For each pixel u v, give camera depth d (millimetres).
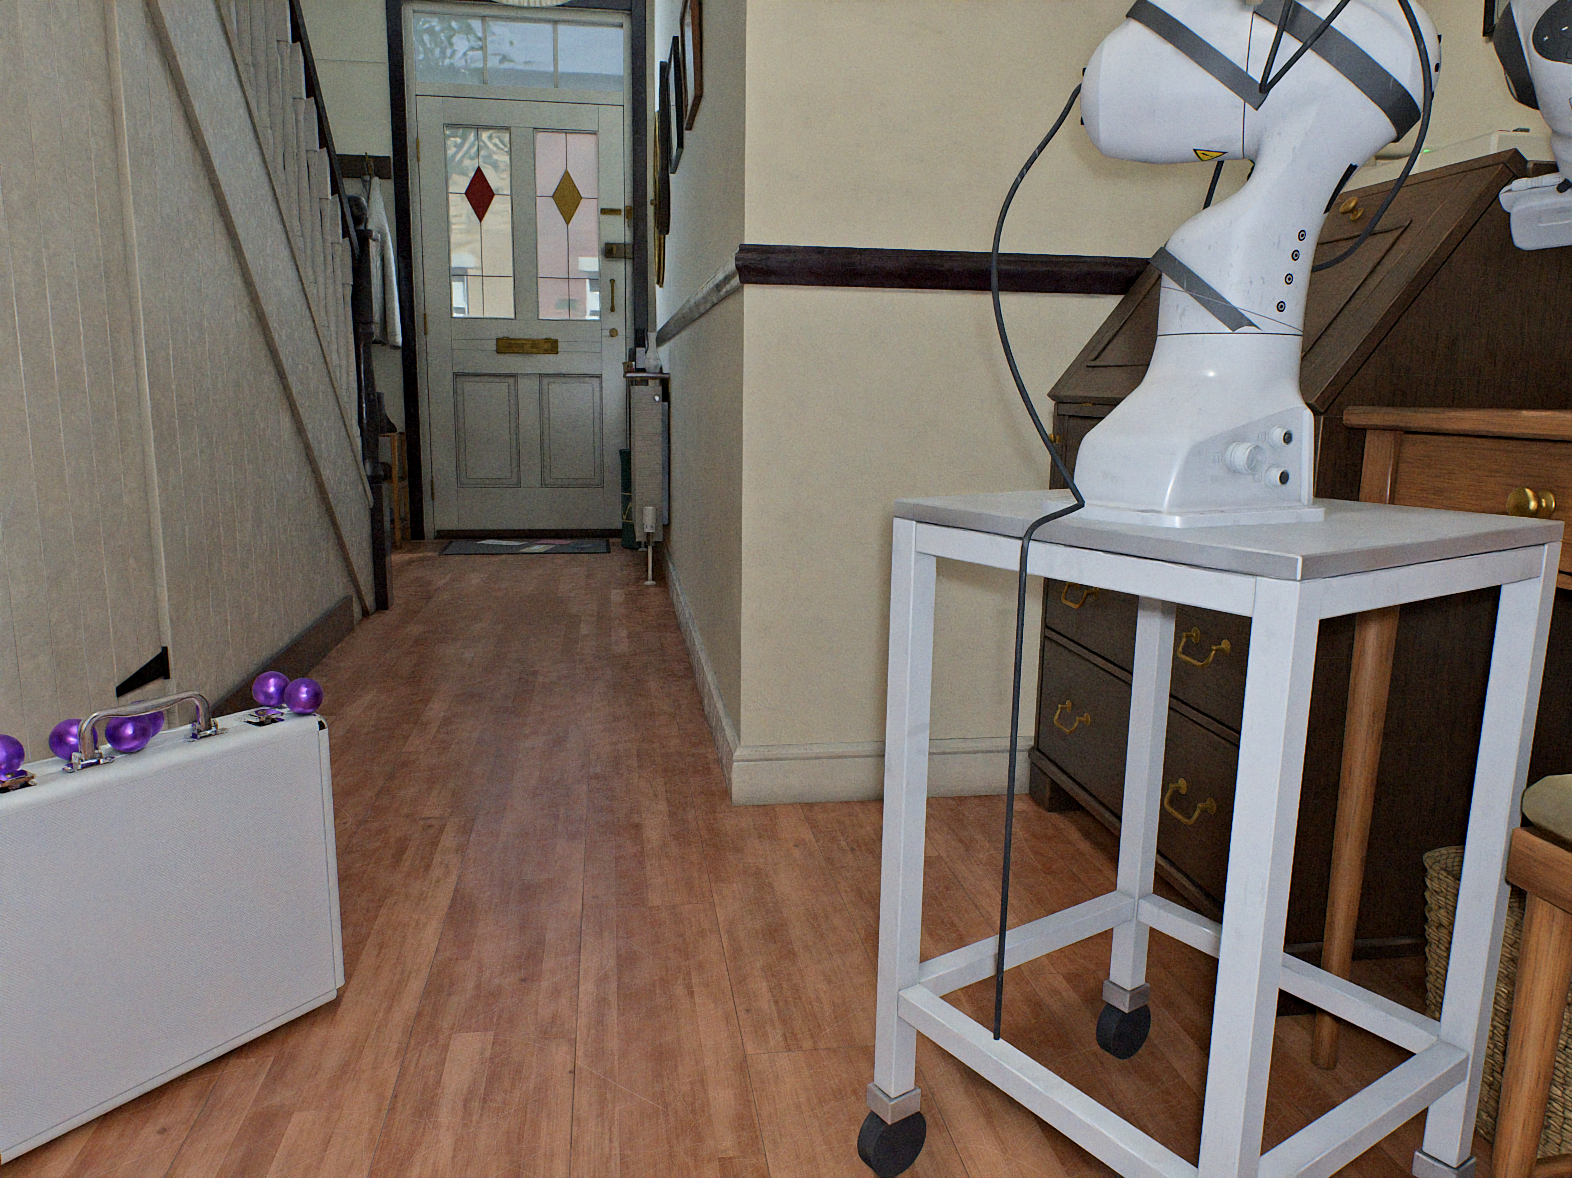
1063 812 2018
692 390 3049
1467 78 1587
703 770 2211
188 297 2126
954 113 1869
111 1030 1126
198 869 1184
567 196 5220
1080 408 1851
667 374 4136
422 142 5065
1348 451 1234
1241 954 724
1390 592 736
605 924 1575
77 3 1696
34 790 1044
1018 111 1885
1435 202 1263
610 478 5478
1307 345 1292
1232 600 707
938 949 1518
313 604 3000
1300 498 868
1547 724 1342
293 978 1297
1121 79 852
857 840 1880
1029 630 2065
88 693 1706
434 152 5081
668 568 4148
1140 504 826
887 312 1915
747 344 1889
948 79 1857
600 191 5221
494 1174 1073
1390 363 1222
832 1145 1122
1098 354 1860
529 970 1448
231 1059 1247
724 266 2011
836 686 2029
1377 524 831
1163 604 1167
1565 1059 1034
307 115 3004
